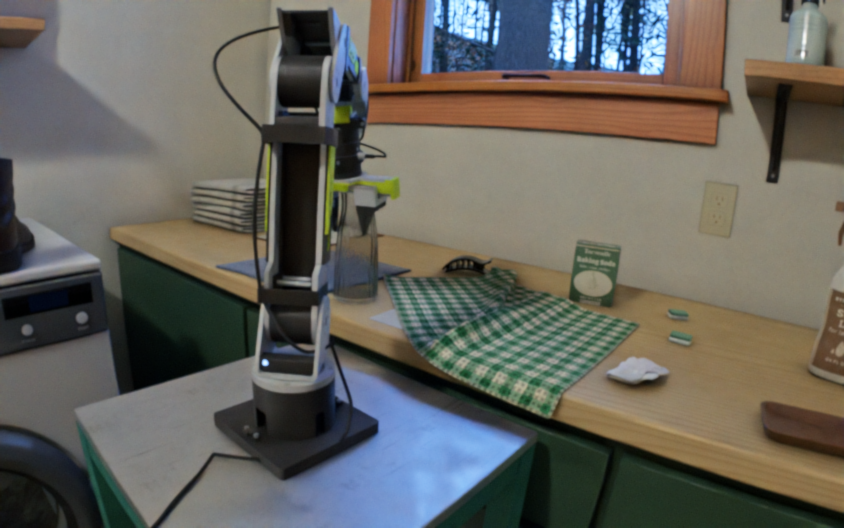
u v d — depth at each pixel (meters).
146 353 1.427
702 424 0.507
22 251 0.765
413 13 1.409
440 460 0.521
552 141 1.165
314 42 0.559
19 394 0.701
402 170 1.464
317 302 0.512
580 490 0.595
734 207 0.931
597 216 1.130
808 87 0.678
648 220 1.056
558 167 1.168
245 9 1.637
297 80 0.474
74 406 0.788
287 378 0.506
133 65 1.376
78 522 0.776
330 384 0.529
